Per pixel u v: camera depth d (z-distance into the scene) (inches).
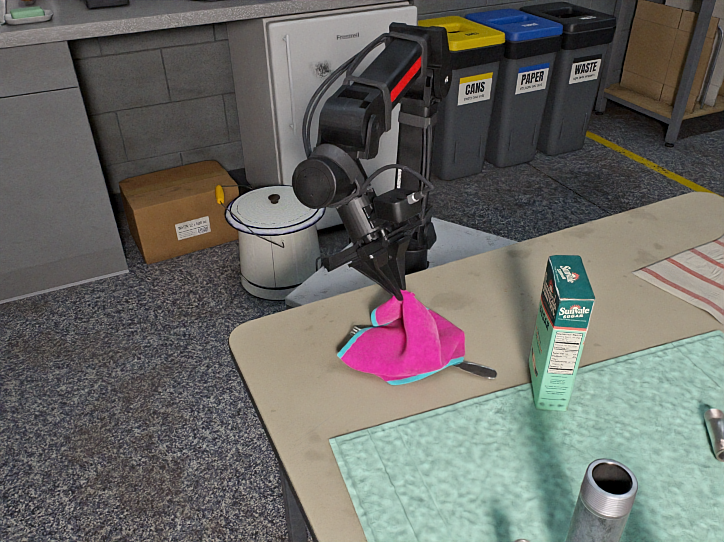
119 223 105.35
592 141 130.77
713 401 31.37
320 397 32.17
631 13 135.37
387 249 33.79
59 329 82.63
